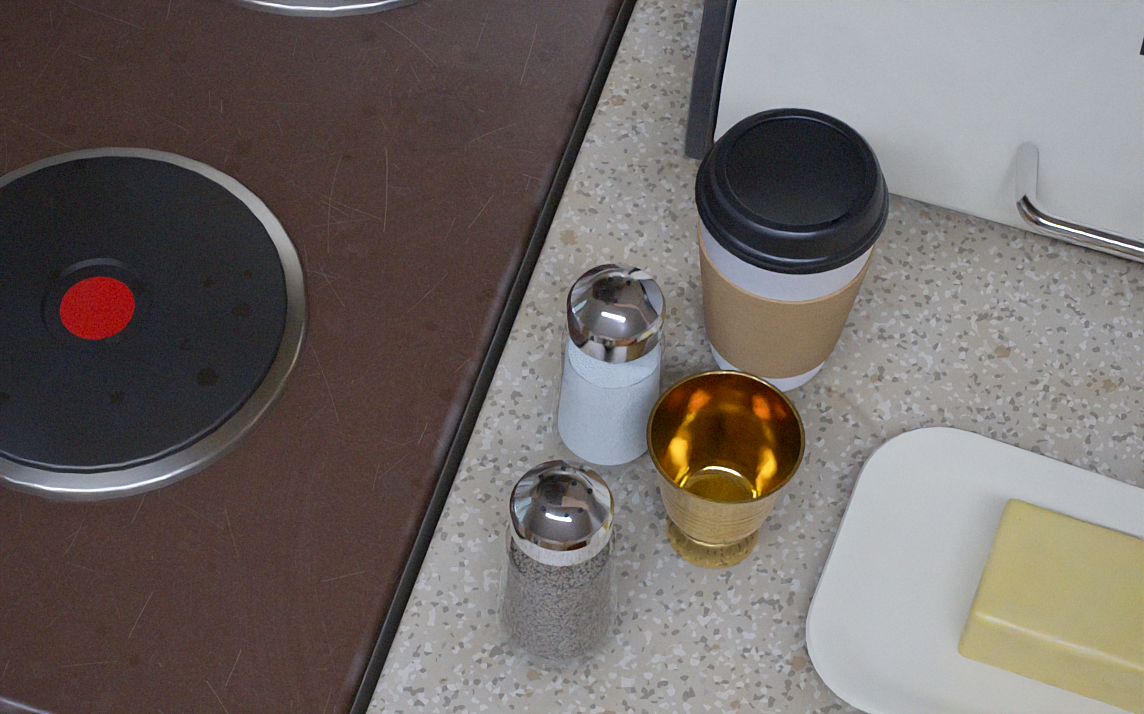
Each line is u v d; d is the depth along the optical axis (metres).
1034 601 0.832
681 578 0.879
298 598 0.878
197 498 0.900
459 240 0.966
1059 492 0.889
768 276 0.844
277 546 0.889
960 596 0.869
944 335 0.939
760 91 0.948
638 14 1.025
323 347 0.937
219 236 0.955
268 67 1.013
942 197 0.959
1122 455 0.911
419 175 0.983
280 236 0.960
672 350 0.933
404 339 0.940
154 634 0.868
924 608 0.867
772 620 0.870
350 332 0.941
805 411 0.919
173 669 0.861
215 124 0.996
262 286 0.942
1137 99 0.902
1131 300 0.950
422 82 1.010
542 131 0.997
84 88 1.005
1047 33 0.900
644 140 0.988
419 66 1.015
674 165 0.981
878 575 0.873
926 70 0.920
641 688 0.855
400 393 0.927
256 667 0.862
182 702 0.854
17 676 0.857
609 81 1.005
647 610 0.872
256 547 0.889
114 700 0.853
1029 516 0.851
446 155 0.989
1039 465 0.890
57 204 0.962
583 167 0.980
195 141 0.991
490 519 0.891
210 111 1.000
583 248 0.958
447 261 0.960
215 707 0.853
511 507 0.802
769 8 0.925
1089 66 0.901
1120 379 0.930
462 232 0.968
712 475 0.884
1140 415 0.921
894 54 0.920
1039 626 0.827
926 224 0.968
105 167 0.973
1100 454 0.911
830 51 0.928
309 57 1.016
